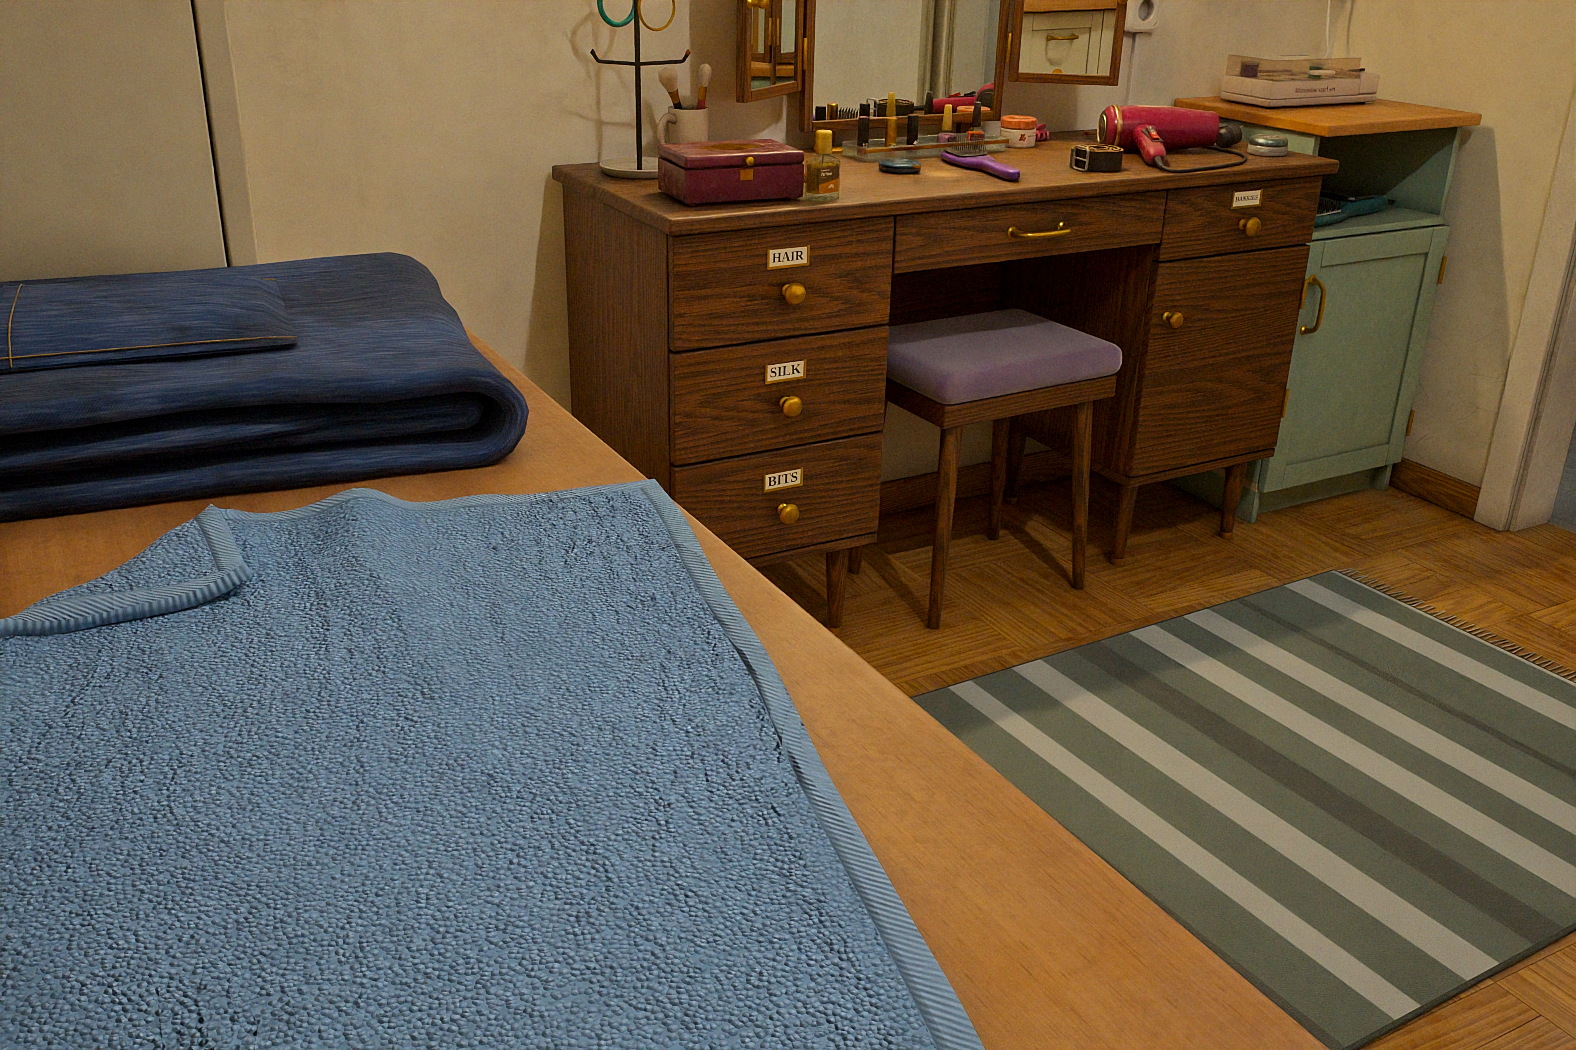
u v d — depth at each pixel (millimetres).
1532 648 2425
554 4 2218
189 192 900
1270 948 1699
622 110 2334
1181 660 2349
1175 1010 375
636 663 531
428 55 2155
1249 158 2496
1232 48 2913
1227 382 2594
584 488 682
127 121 869
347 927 392
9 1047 349
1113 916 410
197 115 886
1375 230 2735
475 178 2257
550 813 443
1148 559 2726
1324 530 2872
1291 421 2811
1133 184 2290
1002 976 386
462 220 2272
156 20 857
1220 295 2504
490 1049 351
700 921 397
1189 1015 374
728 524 2173
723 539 2178
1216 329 2530
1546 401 2773
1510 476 2839
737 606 585
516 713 497
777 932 394
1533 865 1859
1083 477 2508
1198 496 3013
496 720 492
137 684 509
